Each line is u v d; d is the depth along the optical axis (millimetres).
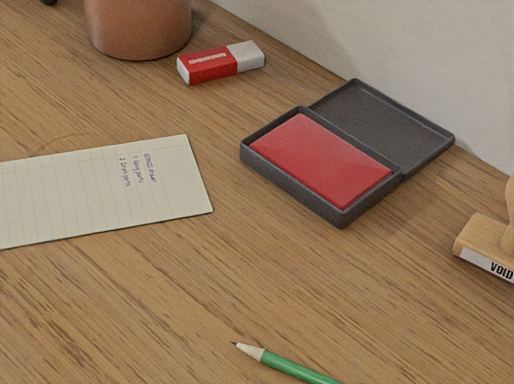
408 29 558
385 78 596
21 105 584
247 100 599
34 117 575
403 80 584
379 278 486
